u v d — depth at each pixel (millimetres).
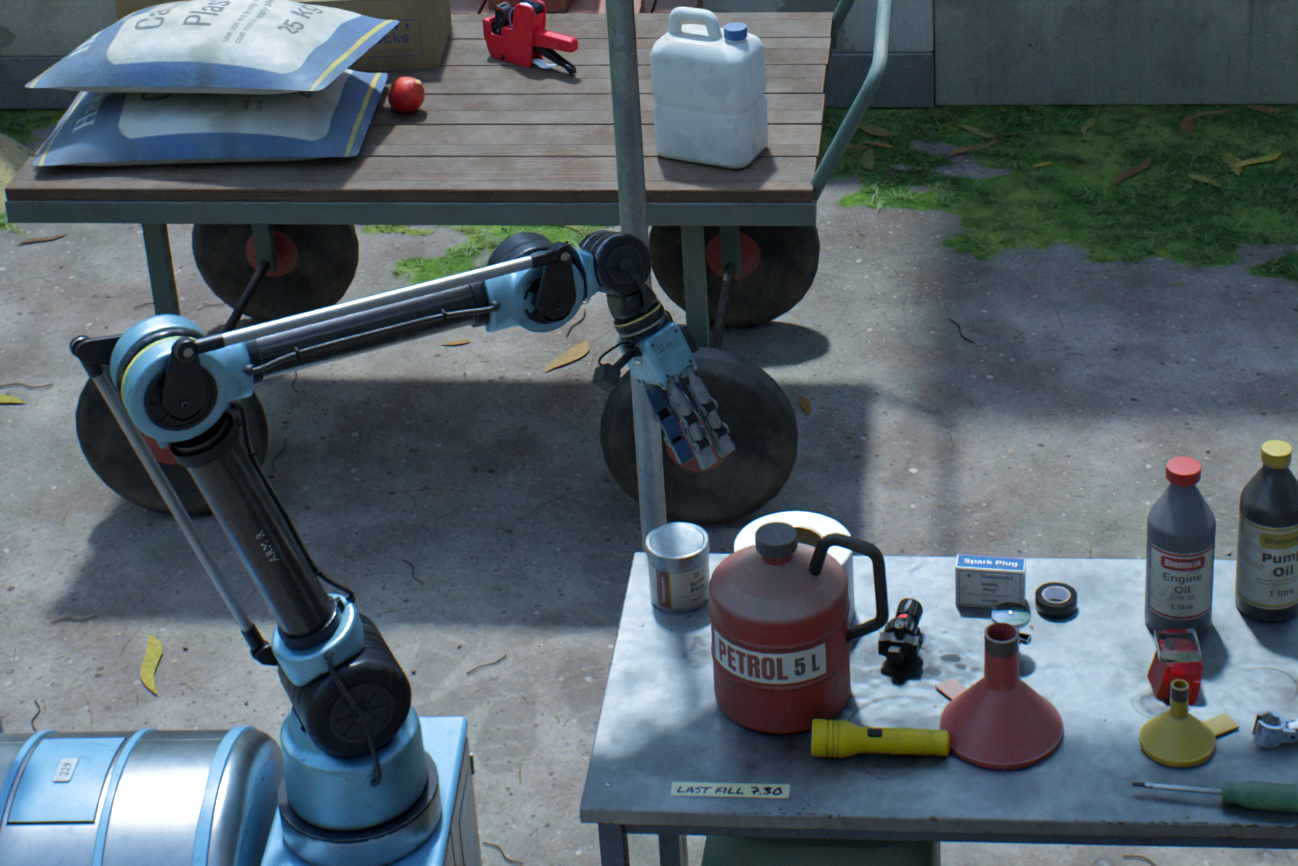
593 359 5189
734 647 2836
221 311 5459
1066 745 2829
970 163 6029
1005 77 6313
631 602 3131
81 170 4457
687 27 4376
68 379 5195
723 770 2813
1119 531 4505
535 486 4731
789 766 2814
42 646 4299
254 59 4372
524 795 3877
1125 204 5779
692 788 2784
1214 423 4844
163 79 4404
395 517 4647
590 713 4067
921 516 4579
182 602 4411
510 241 2821
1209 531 2955
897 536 4521
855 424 4899
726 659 2856
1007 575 3064
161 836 2846
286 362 2664
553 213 4319
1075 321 5259
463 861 3044
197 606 4397
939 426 4878
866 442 4833
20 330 5409
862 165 6030
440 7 4899
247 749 2975
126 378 2585
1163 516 2959
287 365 2667
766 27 4981
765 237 5185
